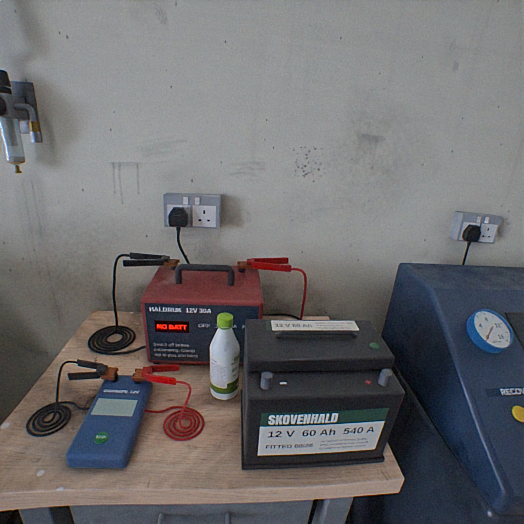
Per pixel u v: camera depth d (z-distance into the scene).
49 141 0.762
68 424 0.546
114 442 0.488
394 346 0.846
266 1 0.684
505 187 0.903
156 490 0.455
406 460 0.737
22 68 0.696
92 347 0.751
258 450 0.485
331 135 0.815
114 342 0.778
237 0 0.679
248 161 0.826
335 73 0.756
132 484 0.458
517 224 0.954
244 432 0.513
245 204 0.870
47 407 0.570
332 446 0.496
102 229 0.863
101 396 0.576
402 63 0.755
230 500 0.476
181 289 0.702
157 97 0.747
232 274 0.725
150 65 0.718
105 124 0.760
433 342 0.671
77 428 0.540
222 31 0.702
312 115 0.793
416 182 0.879
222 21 0.694
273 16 0.697
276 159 0.830
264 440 0.477
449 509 0.577
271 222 0.894
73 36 0.680
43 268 0.891
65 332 0.979
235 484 0.473
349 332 0.548
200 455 0.517
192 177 0.831
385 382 0.472
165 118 0.768
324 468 0.508
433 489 0.626
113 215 0.851
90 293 0.934
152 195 0.840
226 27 0.699
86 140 0.770
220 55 0.722
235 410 0.619
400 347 0.814
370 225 0.919
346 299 1.008
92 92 0.728
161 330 0.683
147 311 0.663
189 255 0.913
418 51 0.746
